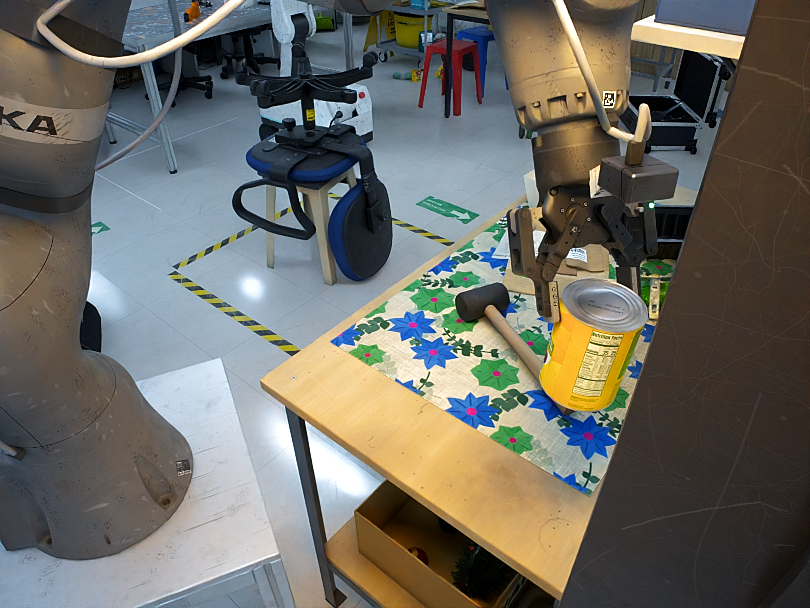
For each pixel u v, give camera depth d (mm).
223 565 725
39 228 575
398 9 4914
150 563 726
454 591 1070
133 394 732
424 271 1220
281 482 1742
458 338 1048
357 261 2425
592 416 898
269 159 2271
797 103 133
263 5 3650
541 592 1196
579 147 471
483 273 1210
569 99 457
